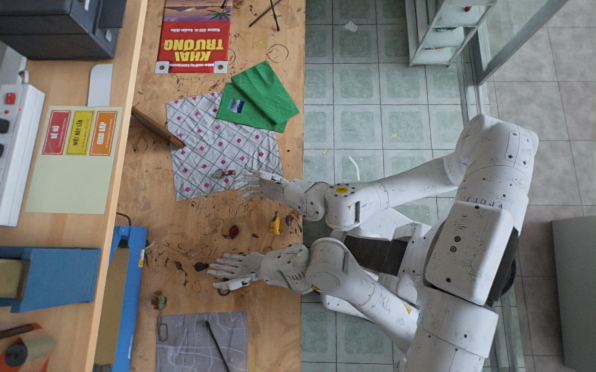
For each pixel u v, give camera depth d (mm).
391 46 1984
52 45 558
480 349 411
